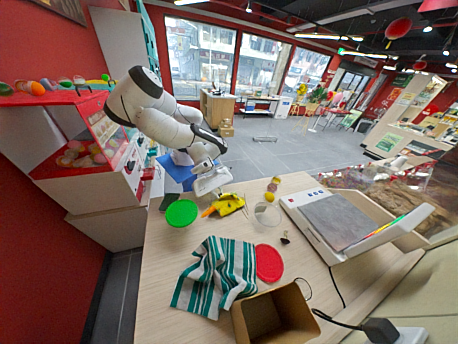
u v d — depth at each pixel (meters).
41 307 0.477
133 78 0.329
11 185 0.459
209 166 0.550
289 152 2.878
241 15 3.269
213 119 3.196
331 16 2.464
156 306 0.302
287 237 0.461
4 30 0.459
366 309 0.276
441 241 0.374
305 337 0.194
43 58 0.636
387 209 0.531
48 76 0.663
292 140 3.485
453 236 0.351
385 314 0.243
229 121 3.081
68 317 0.577
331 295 0.345
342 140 3.949
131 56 1.362
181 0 2.467
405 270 0.347
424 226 0.445
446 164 0.781
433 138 2.213
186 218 0.425
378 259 0.431
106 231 0.837
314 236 0.435
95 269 0.825
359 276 0.386
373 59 5.426
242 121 4.459
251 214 0.551
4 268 0.395
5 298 0.379
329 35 3.316
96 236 0.837
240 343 0.227
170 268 0.371
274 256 0.419
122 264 0.986
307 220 0.467
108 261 0.966
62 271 0.604
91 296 0.744
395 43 3.154
